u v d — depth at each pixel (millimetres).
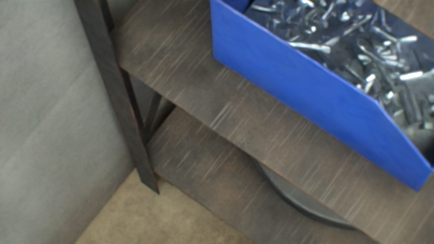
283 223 1131
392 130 702
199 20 851
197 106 818
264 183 1152
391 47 796
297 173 791
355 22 807
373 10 816
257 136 805
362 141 766
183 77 829
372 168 790
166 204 1268
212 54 837
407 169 750
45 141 931
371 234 768
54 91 875
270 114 813
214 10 737
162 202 1270
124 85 878
